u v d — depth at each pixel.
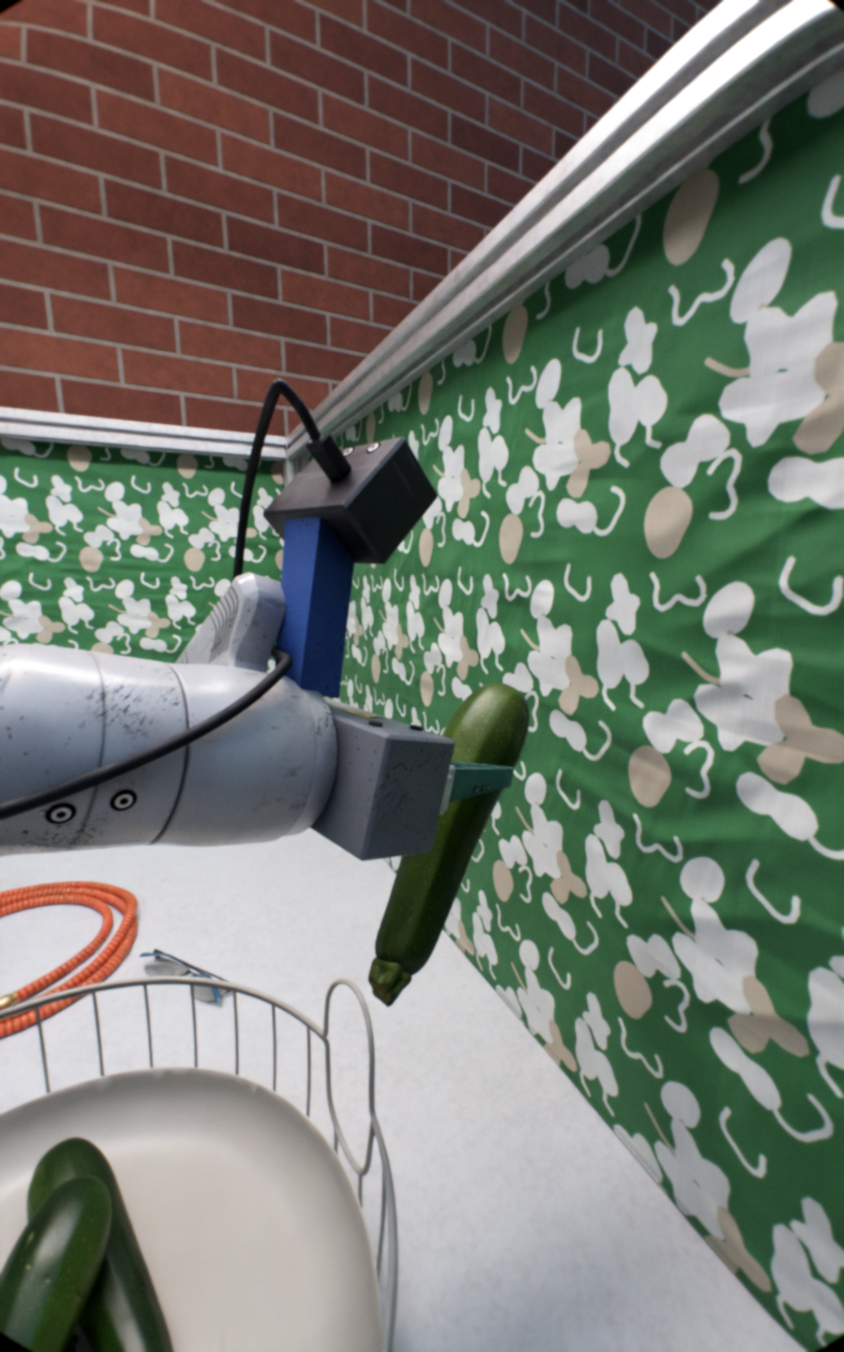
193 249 1.150
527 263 0.411
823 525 0.276
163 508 1.039
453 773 0.261
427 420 0.638
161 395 1.163
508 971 0.584
